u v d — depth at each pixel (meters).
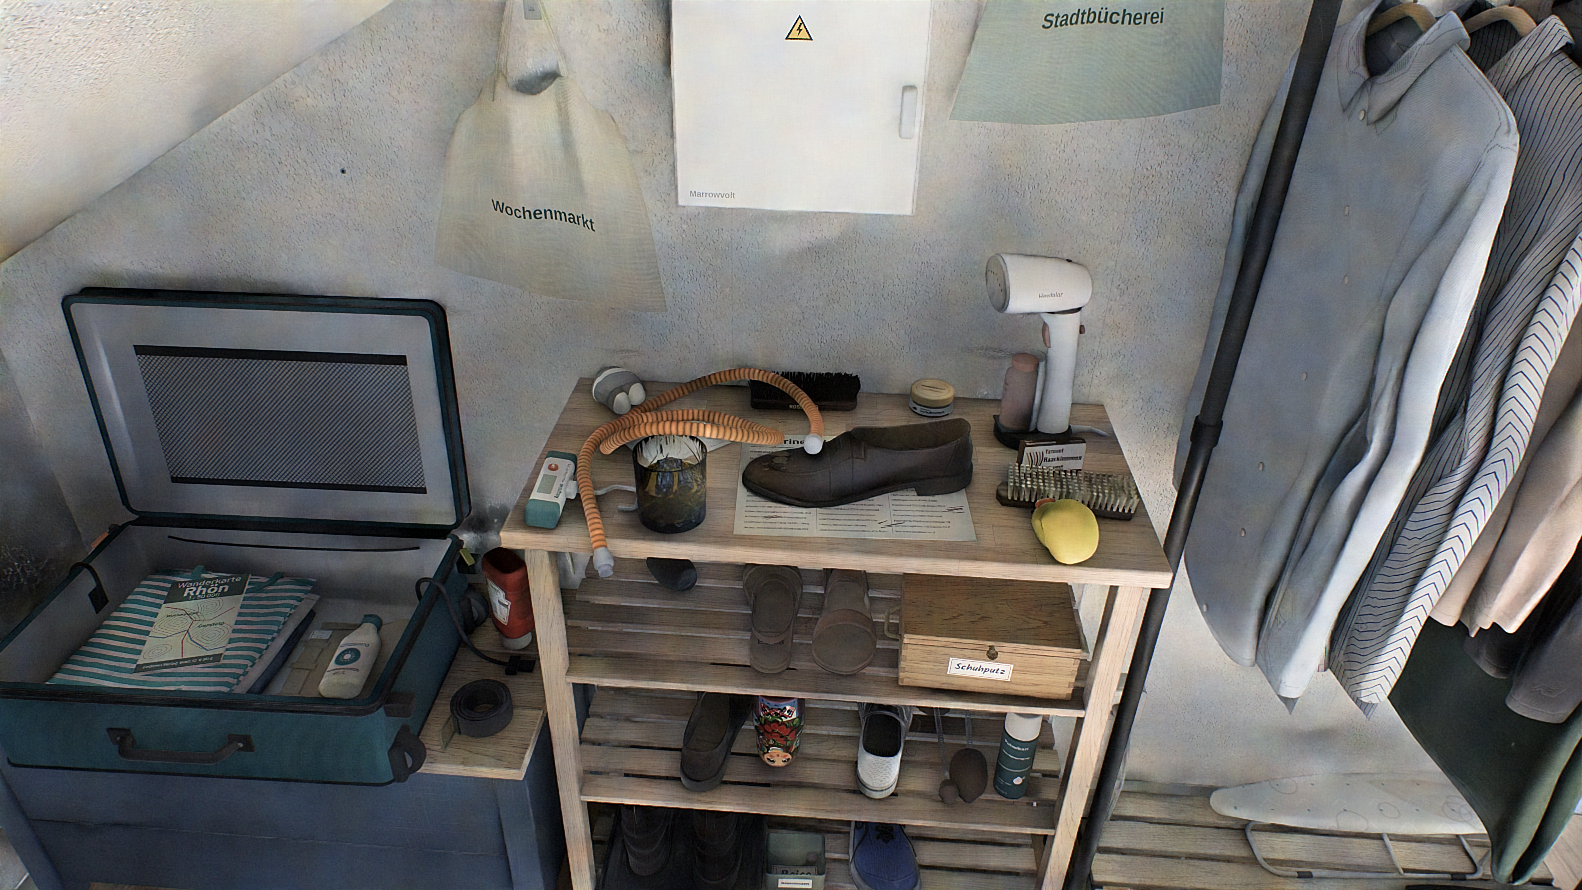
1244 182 1.260
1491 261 0.953
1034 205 1.347
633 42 1.274
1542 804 1.193
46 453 1.686
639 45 1.275
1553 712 1.091
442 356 1.484
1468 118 0.832
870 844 1.693
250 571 1.646
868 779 1.520
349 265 1.465
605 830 1.772
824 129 1.231
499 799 1.481
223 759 1.320
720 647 1.456
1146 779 1.907
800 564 1.184
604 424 1.340
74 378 1.602
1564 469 0.942
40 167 0.861
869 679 1.408
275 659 1.529
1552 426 0.956
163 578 1.596
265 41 0.941
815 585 1.579
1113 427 1.515
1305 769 1.863
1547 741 1.223
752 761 1.595
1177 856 1.848
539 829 1.542
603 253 1.374
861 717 1.658
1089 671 1.356
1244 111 1.265
